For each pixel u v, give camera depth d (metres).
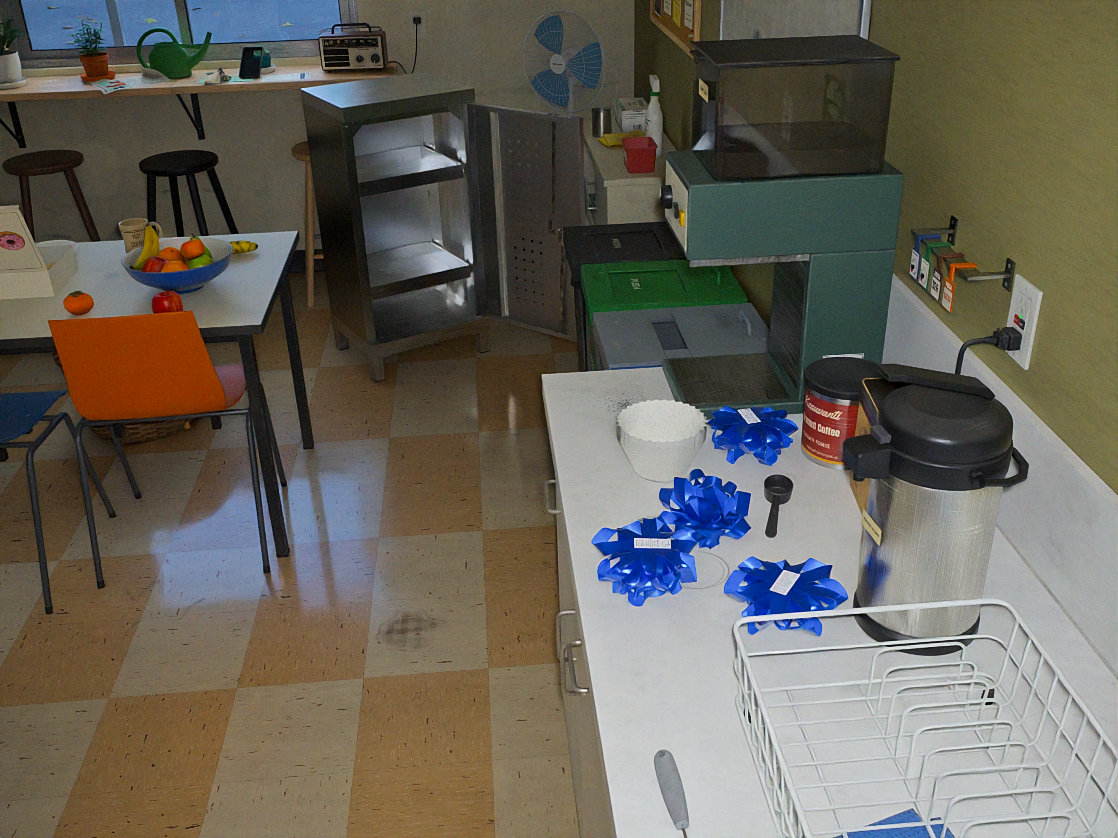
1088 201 1.330
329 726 2.536
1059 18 1.369
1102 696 1.270
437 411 3.917
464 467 3.563
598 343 2.765
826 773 1.177
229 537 3.239
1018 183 1.499
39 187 4.939
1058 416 1.433
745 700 1.191
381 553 3.146
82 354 2.716
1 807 2.347
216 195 4.710
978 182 1.618
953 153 1.697
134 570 3.104
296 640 2.812
